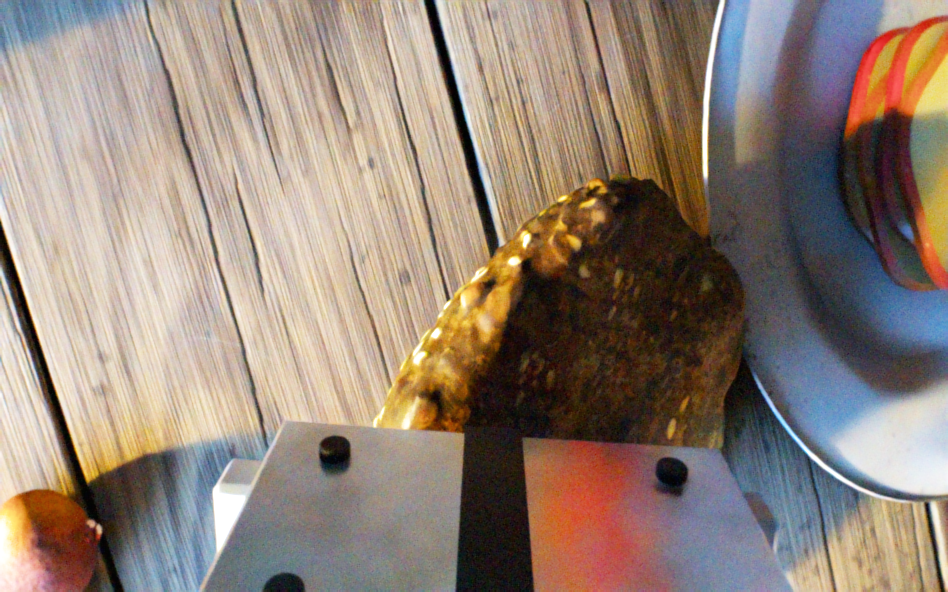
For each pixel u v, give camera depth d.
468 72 0.220
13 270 0.201
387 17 0.214
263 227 0.210
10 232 0.197
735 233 0.221
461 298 0.166
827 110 0.239
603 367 0.184
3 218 0.196
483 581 0.102
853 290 0.245
